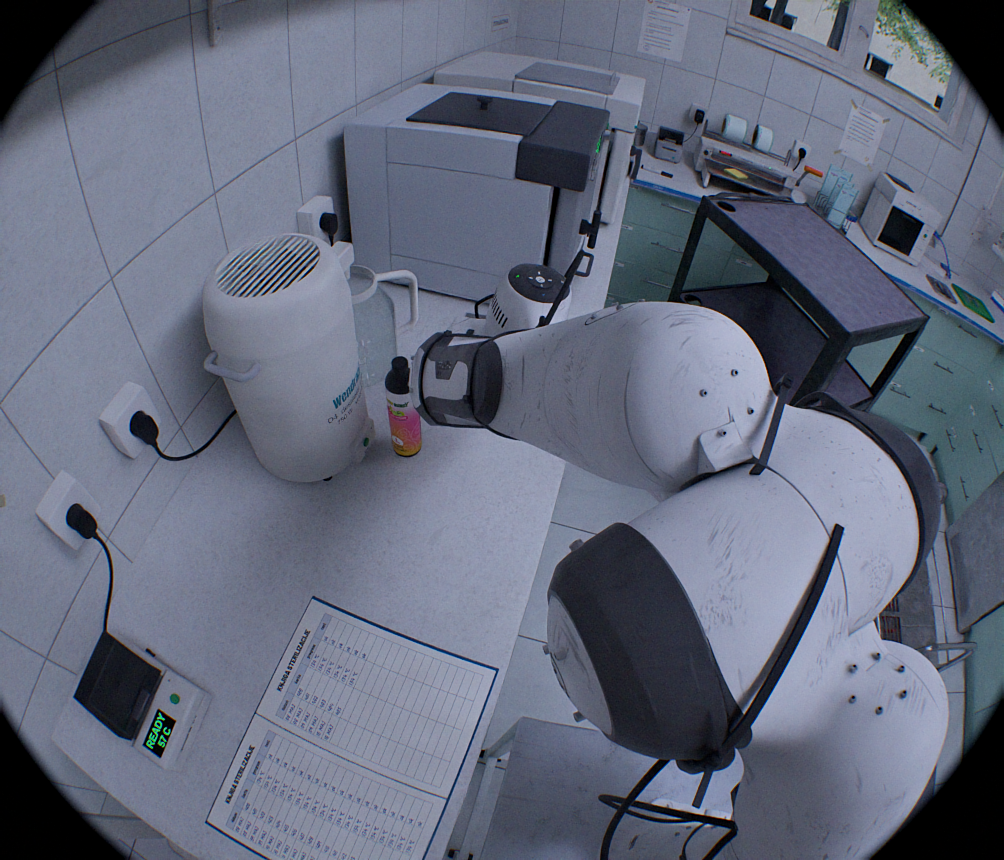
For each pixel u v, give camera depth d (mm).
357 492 866
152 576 709
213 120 638
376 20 943
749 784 170
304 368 672
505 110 1006
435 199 1027
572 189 931
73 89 353
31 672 450
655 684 154
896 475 182
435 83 1283
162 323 698
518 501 880
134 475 703
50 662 498
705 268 2068
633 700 157
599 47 1932
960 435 1933
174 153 589
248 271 640
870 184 1910
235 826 468
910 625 982
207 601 701
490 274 1135
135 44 409
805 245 1335
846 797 117
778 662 149
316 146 958
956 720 1229
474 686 664
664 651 156
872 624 163
